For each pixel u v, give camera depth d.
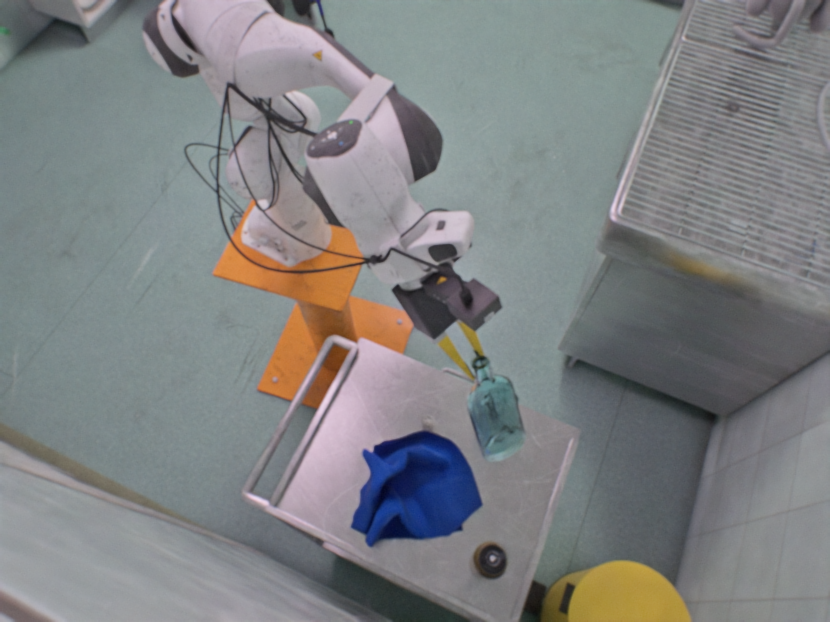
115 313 2.298
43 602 0.243
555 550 1.915
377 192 0.645
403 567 1.114
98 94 2.806
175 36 0.851
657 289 1.577
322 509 1.161
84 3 2.855
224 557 0.972
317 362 1.338
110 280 2.363
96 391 2.160
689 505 1.974
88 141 2.679
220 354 2.221
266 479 2.019
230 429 2.095
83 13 2.807
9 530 0.349
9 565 0.273
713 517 1.786
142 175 2.593
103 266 2.391
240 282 1.476
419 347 2.229
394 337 2.233
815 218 1.567
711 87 1.602
